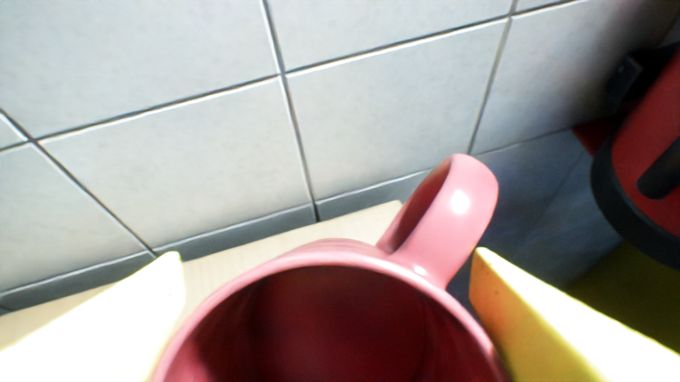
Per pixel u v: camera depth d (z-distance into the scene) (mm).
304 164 328
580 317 73
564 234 669
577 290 1018
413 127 327
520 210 531
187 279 350
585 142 385
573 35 292
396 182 388
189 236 363
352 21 232
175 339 87
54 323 72
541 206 541
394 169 369
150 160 275
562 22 279
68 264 346
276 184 337
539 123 374
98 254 347
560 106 362
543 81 326
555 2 264
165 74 226
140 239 348
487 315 99
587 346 65
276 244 361
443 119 329
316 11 221
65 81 212
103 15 191
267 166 315
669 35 323
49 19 186
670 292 738
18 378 57
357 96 282
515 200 500
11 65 197
